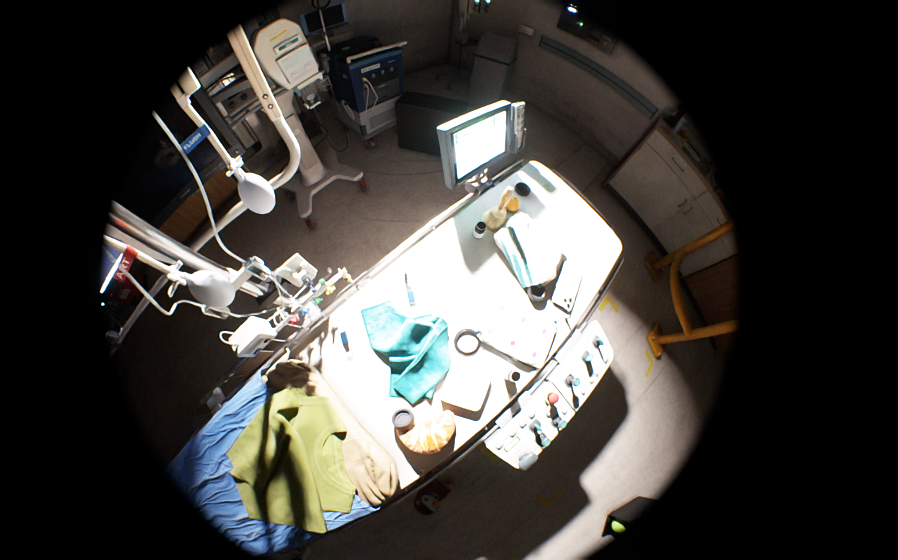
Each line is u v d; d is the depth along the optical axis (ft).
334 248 5.013
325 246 5.030
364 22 4.365
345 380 1.803
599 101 4.758
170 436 3.402
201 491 1.104
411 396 1.746
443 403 1.755
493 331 1.877
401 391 1.753
